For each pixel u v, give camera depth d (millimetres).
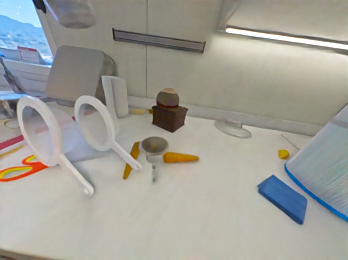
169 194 214
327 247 172
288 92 584
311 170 258
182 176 258
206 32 494
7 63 661
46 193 186
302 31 395
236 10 339
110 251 137
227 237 166
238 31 443
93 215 167
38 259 208
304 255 159
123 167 258
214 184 250
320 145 255
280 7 301
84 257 130
